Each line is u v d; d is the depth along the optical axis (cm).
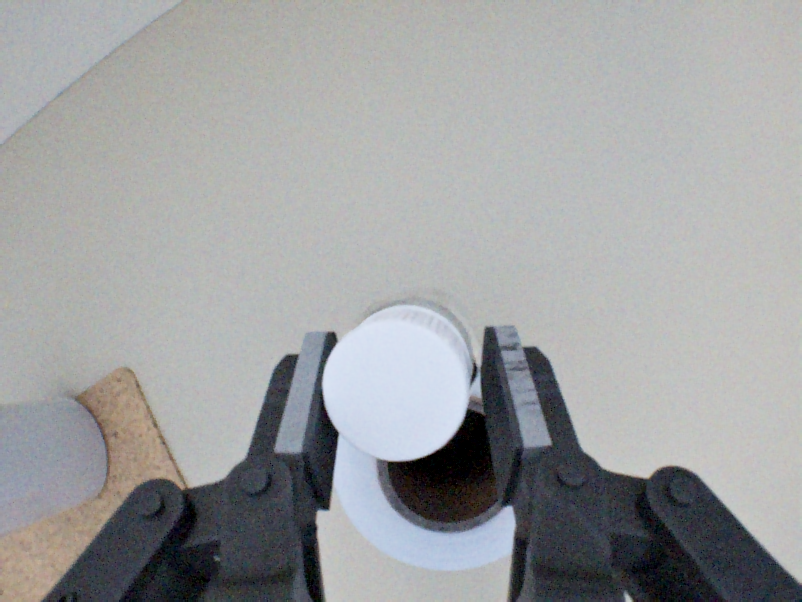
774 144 29.6
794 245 28.8
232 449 31.4
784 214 29.1
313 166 32.6
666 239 29.9
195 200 33.3
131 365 32.7
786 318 28.5
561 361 29.9
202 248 32.9
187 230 33.2
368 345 8.2
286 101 33.3
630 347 29.6
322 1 34.0
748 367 28.5
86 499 29.7
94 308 33.5
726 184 29.8
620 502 6.5
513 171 31.3
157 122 34.4
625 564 6.6
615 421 29.3
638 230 30.2
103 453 31.1
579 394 29.7
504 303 30.6
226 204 33.0
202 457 31.6
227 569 5.4
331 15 33.7
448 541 17.2
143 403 31.9
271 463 7.0
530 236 30.8
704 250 29.6
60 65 33.4
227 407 31.7
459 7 32.8
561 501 6.1
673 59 30.9
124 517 6.0
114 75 35.5
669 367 29.2
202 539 6.3
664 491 6.0
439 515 17.6
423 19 33.0
